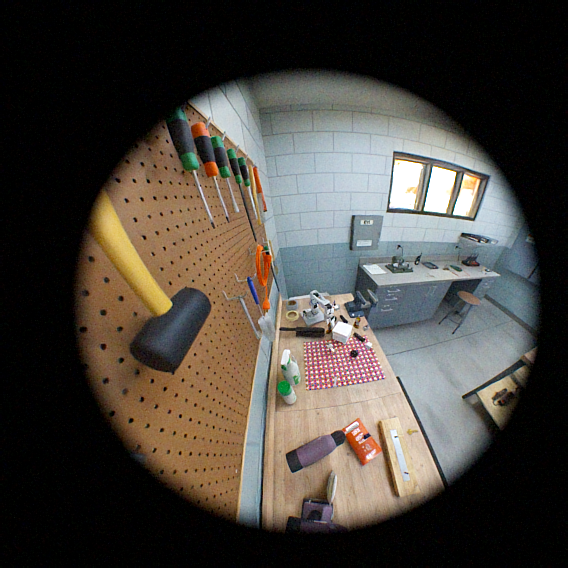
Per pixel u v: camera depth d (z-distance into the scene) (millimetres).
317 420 600
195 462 155
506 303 1956
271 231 1297
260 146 941
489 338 1645
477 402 1062
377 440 500
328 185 1357
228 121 384
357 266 2008
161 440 121
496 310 2082
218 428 237
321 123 979
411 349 1766
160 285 170
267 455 433
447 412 1084
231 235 421
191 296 157
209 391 243
